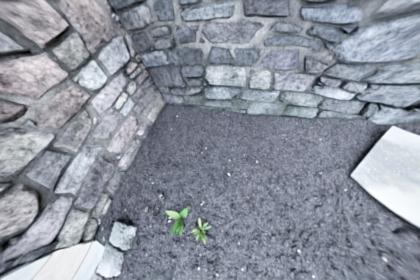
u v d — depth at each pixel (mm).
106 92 823
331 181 748
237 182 928
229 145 1104
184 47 844
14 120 425
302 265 574
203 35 736
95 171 825
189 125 1297
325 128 922
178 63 962
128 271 670
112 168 963
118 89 906
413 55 460
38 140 495
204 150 1116
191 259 697
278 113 1138
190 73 1007
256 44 695
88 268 1226
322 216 676
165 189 973
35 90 461
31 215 494
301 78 758
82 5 542
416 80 518
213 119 1289
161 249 743
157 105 1401
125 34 863
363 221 577
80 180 725
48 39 460
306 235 642
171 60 974
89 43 637
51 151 559
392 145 657
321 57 617
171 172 1044
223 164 1014
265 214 768
